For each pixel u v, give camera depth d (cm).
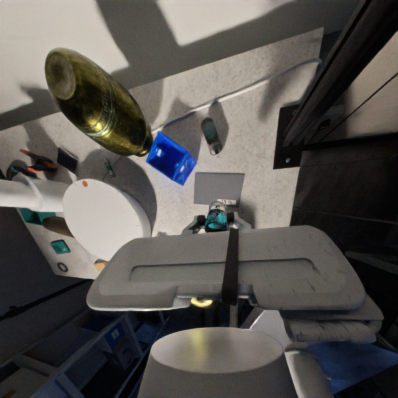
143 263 8.9
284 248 8.2
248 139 22.5
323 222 87.5
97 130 17.9
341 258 7.1
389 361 30.6
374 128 58.4
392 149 67.9
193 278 7.7
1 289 67.2
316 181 80.2
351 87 38.6
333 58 10.4
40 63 25.8
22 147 34.2
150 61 26.0
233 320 58.1
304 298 5.9
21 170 35.5
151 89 23.1
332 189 79.8
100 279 7.7
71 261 48.1
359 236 83.8
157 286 7.1
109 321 99.4
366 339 5.4
